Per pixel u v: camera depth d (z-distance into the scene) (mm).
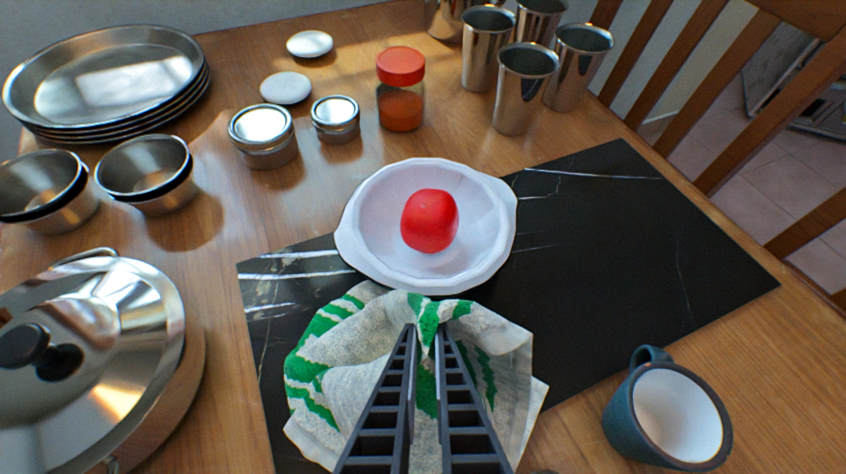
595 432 309
